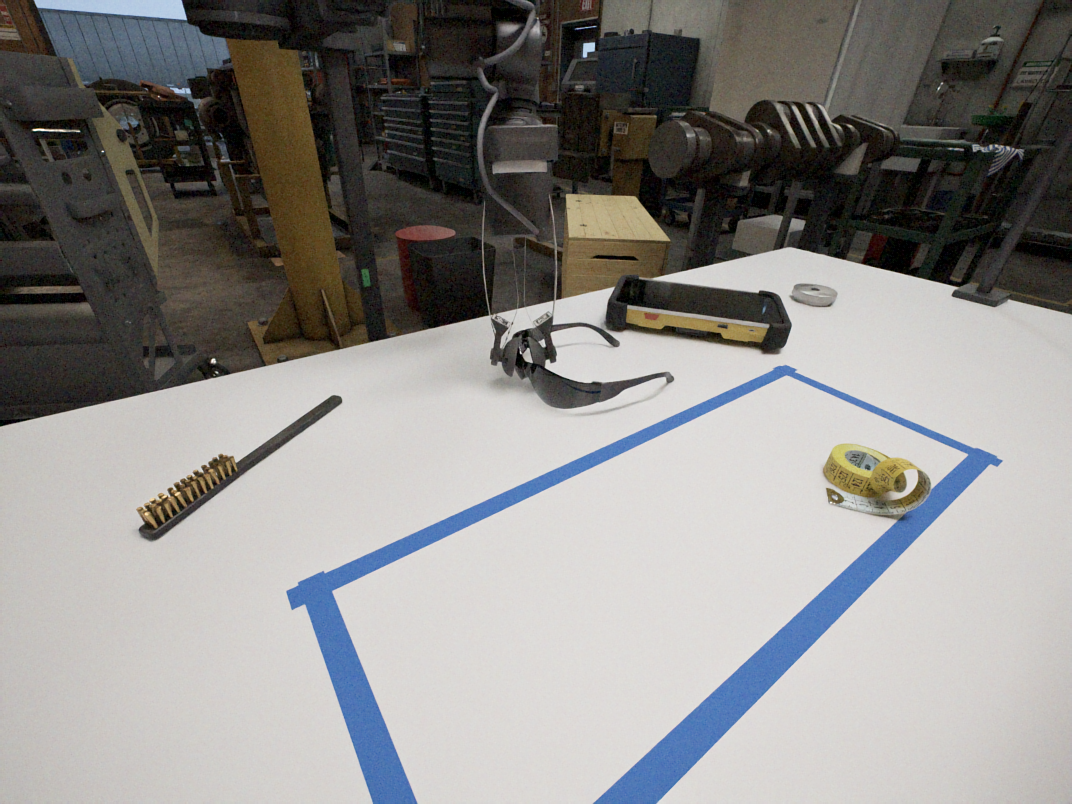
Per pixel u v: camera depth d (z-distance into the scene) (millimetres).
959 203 1968
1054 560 321
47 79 1192
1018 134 3730
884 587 300
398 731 225
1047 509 363
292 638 262
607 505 355
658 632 270
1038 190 682
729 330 583
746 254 2824
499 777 210
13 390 1383
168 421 431
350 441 413
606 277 2049
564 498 360
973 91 4182
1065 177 3890
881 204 4968
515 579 298
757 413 467
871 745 225
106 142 1378
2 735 219
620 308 602
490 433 428
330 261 2035
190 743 218
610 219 2286
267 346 2094
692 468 393
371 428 429
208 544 315
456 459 396
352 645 259
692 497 364
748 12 2225
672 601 287
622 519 343
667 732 227
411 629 268
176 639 260
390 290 2811
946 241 2078
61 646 255
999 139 4135
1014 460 413
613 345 583
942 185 4529
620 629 271
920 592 297
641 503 357
